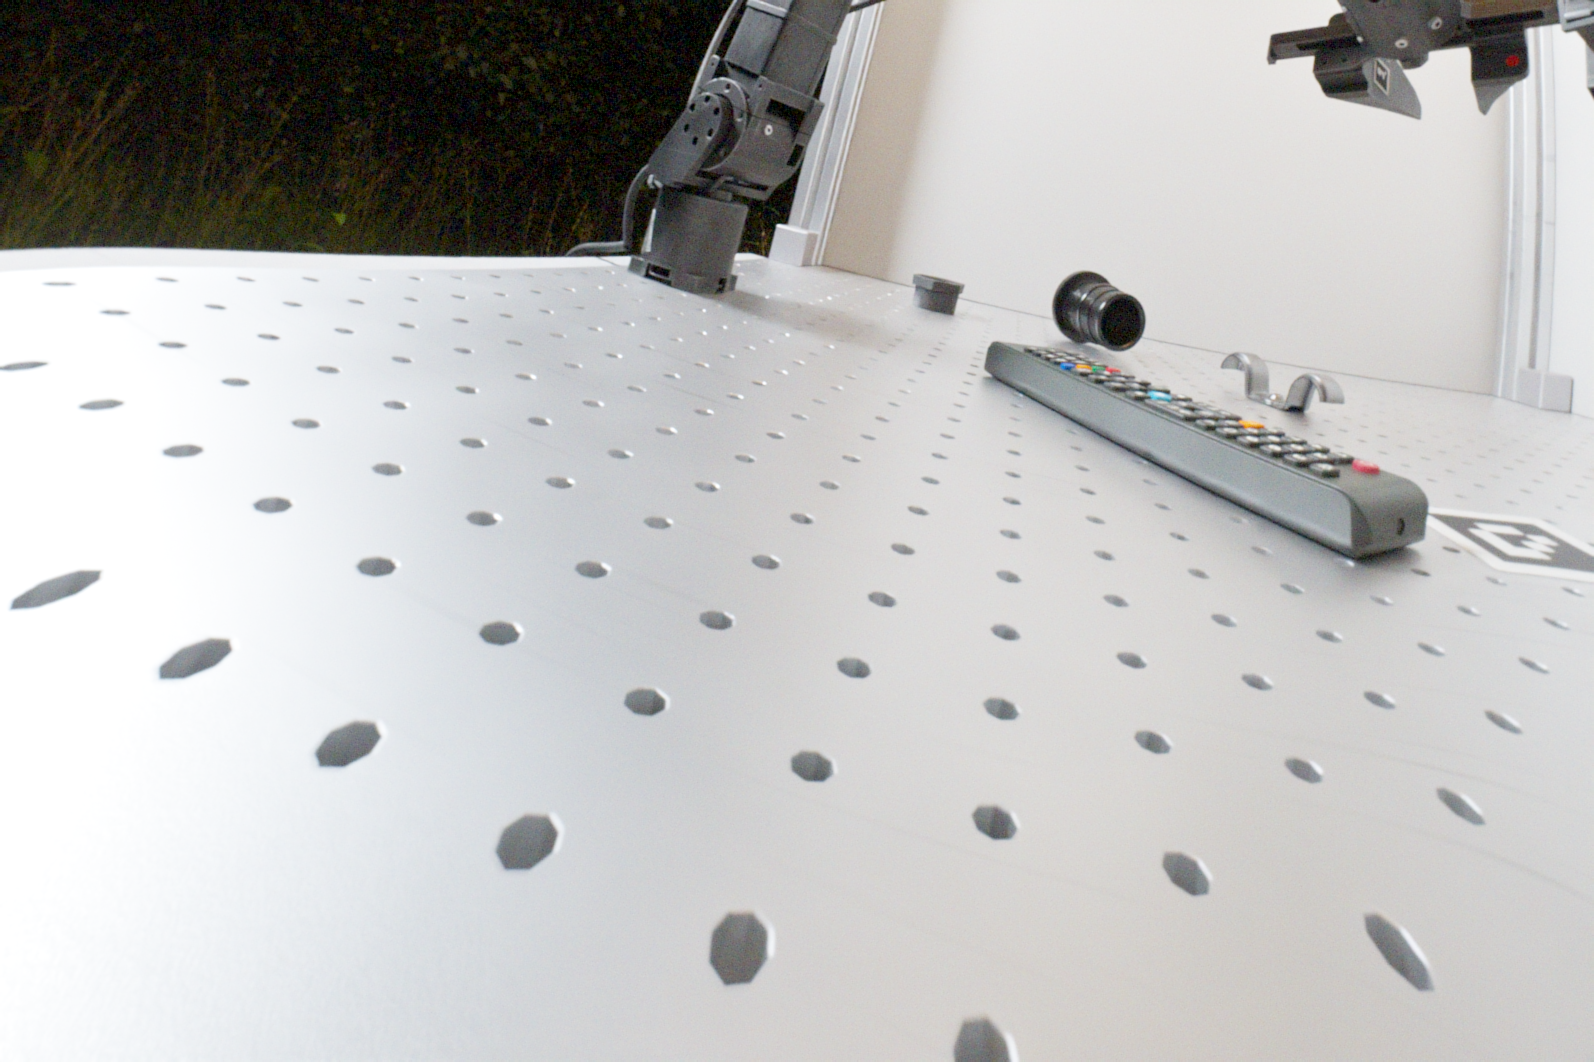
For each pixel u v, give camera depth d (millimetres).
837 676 97
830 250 776
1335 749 93
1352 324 686
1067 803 77
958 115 807
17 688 61
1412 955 64
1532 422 481
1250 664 118
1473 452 347
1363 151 739
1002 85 812
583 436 166
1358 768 89
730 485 162
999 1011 52
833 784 74
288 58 2993
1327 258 710
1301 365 681
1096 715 98
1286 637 130
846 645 107
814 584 125
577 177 3799
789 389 260
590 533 121
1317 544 188
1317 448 226
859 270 766
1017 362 345
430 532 104
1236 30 798
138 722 59
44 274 142
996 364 360
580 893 54
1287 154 749
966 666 107
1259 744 93
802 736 82
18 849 51
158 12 2932
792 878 60
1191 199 748
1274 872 69
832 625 112
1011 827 73
